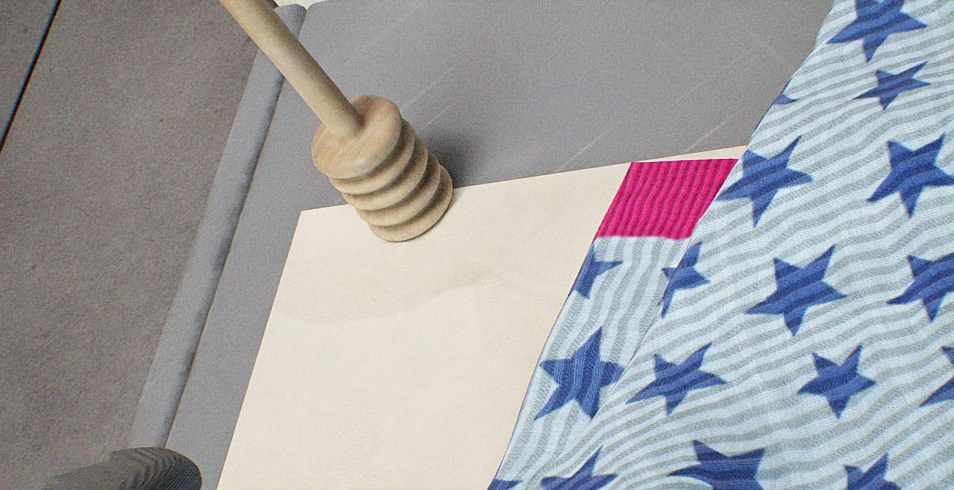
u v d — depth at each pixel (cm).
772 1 38.9
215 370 40.2
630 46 40.1
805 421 31.3
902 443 29.9
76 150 165.1
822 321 32.4
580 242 37.4
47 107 171.1
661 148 37.9
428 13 43.9
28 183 165.6
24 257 159.6
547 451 34.1
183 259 149.8
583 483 31.6
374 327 38.6
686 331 33.7
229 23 165.5
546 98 40.4
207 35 166.0
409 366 37.6
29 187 165.2
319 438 37.6
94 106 167.7
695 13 39.7
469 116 41.2
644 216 36.3
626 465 31.2
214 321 41.1
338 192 41.7
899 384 30.7
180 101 162.2
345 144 38.2
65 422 145.0
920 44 35.6
